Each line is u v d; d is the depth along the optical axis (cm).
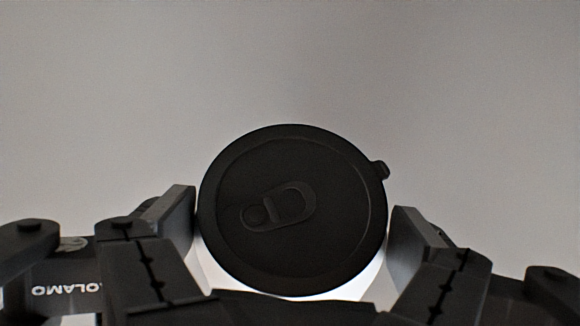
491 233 30.6
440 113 29.8
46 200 31.6
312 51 29.7
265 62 29.9
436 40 29.2
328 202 13.8
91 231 31.8
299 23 29.5
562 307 8.7
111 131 30.8
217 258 12.5
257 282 12.2
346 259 12.7
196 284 7.0
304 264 12.7
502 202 30.3
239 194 13.8
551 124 29.6
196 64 30.1
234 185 13.9
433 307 7.1
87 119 30.8
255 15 29.5
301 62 29.8
